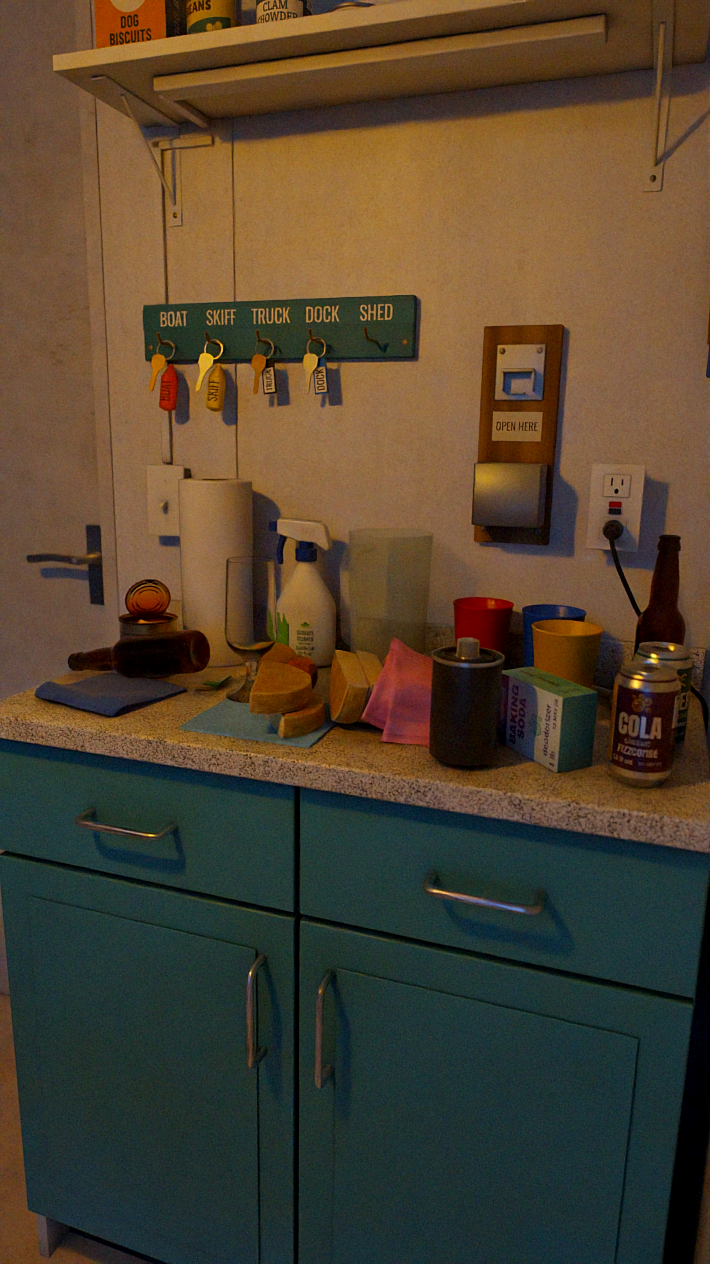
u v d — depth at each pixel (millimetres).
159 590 1272
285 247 1282
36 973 1176
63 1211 1265
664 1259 1299
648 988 885
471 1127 989
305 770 942
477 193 1176
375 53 1024
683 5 917
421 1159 1023
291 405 1331
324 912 999
